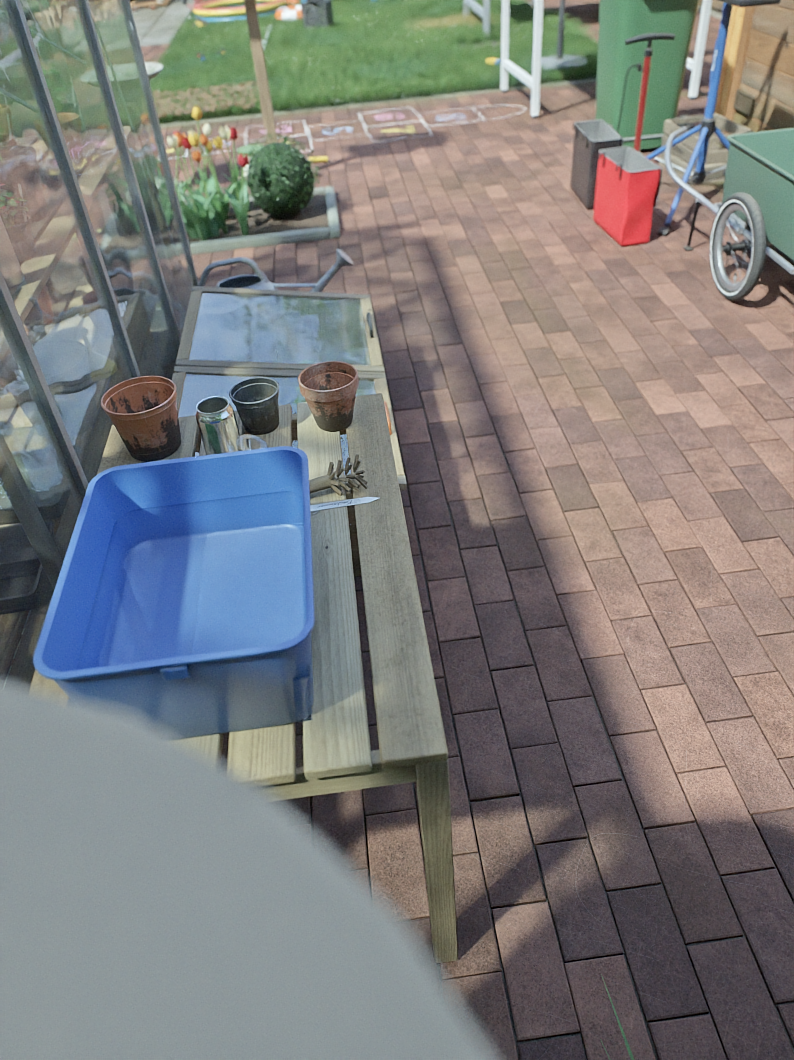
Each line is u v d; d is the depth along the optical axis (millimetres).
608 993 1157
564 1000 1278
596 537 2118
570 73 6082
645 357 2824
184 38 8789
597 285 3306
